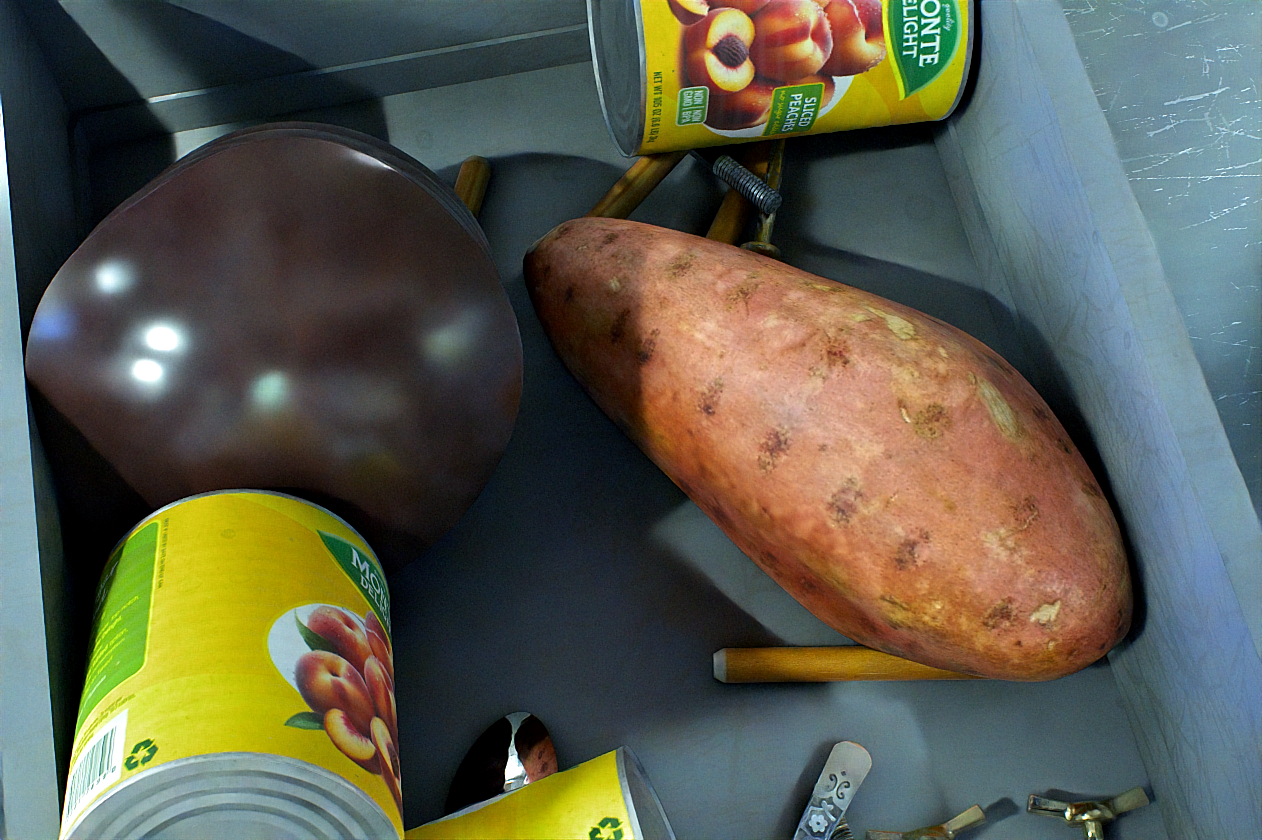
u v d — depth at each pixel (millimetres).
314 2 609
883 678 558
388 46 636
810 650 558
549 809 465
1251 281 636
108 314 487
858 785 541
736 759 554
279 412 497
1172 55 676
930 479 509
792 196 637
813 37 565
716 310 535
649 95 563
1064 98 523
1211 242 642
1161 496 496
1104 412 534
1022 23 534
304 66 636
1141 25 681
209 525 477
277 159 484
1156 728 538
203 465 498
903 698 561
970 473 510
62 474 494
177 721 416
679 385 535
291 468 501
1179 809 529
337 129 551
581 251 559
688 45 558
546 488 591
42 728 447
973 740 556
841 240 630
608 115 619
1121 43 678
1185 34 680
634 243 555
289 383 496
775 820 546
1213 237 643
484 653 568
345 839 423
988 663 521
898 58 575
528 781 539
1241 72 672
